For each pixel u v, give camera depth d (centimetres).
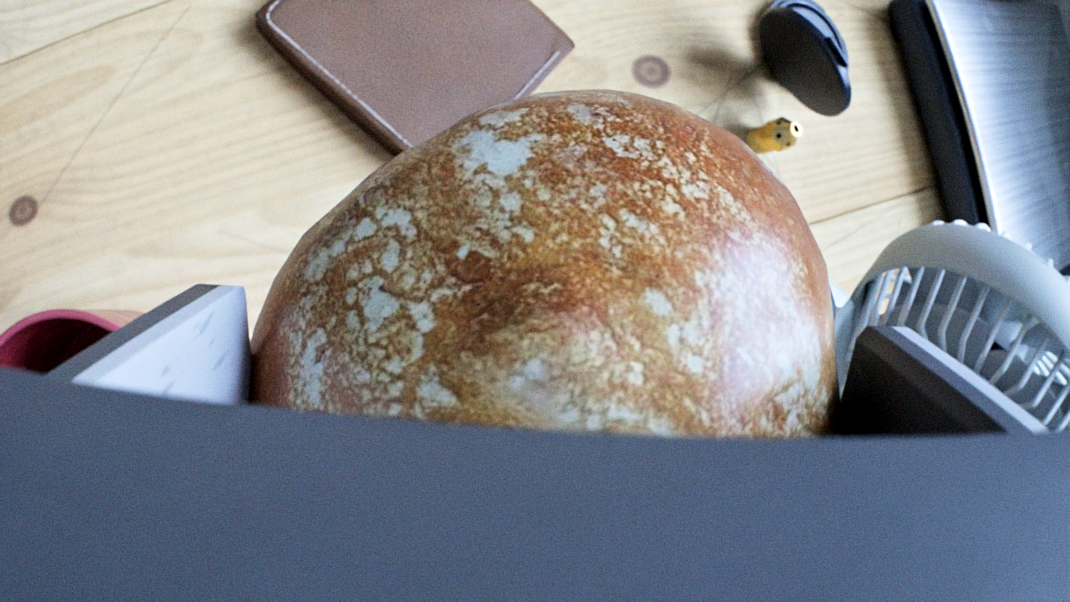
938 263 22.8
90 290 25.8
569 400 7.4
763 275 8.1
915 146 40.5
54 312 17.0
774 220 8.7
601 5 33.2
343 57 27.5
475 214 8.4
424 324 8.0
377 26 27.9
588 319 7.5
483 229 8.3
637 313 7.6
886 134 39.5
